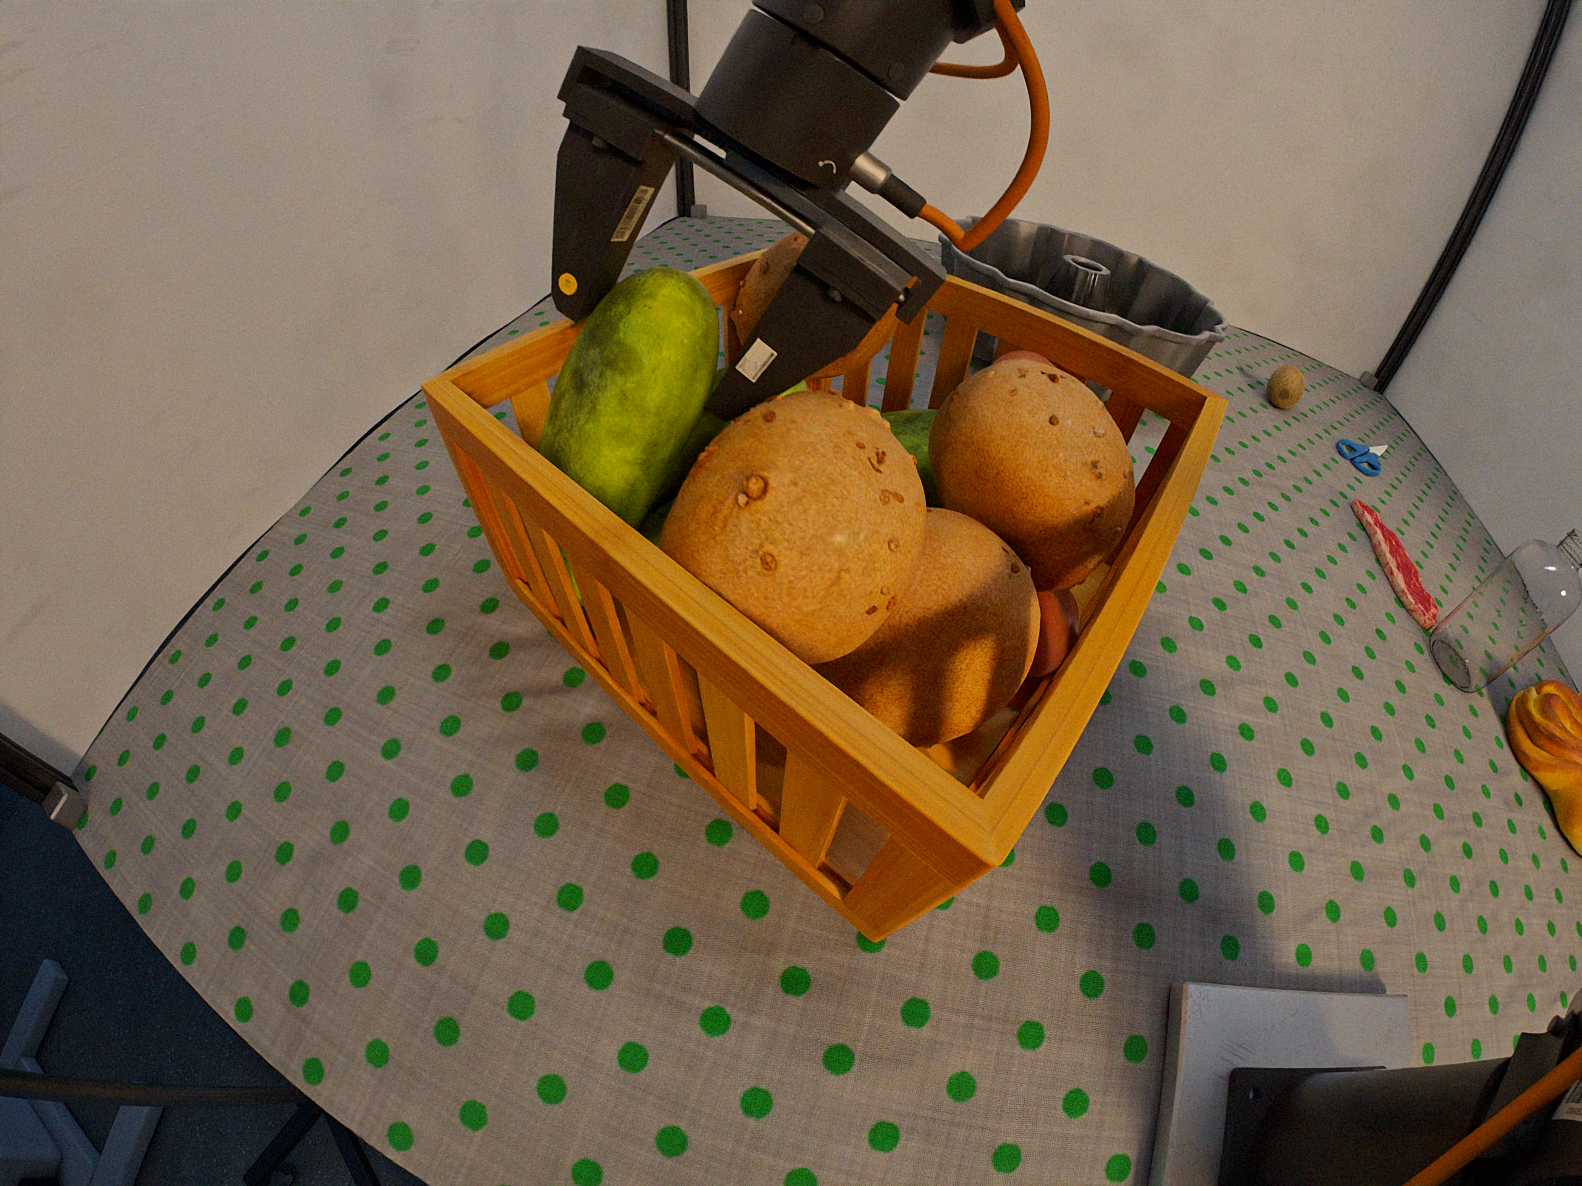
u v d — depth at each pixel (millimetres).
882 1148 142
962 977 179
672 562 136
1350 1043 131
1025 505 187
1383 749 227
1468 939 151
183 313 218
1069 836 212
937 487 228
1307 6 303
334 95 248
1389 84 314
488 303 481
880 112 137
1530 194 255
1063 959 181
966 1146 140
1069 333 241
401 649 265
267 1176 456
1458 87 263
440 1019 161
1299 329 588
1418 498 397
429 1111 139
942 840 99
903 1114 149
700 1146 142
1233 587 304
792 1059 162
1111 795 223
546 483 155
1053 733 108
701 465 155
